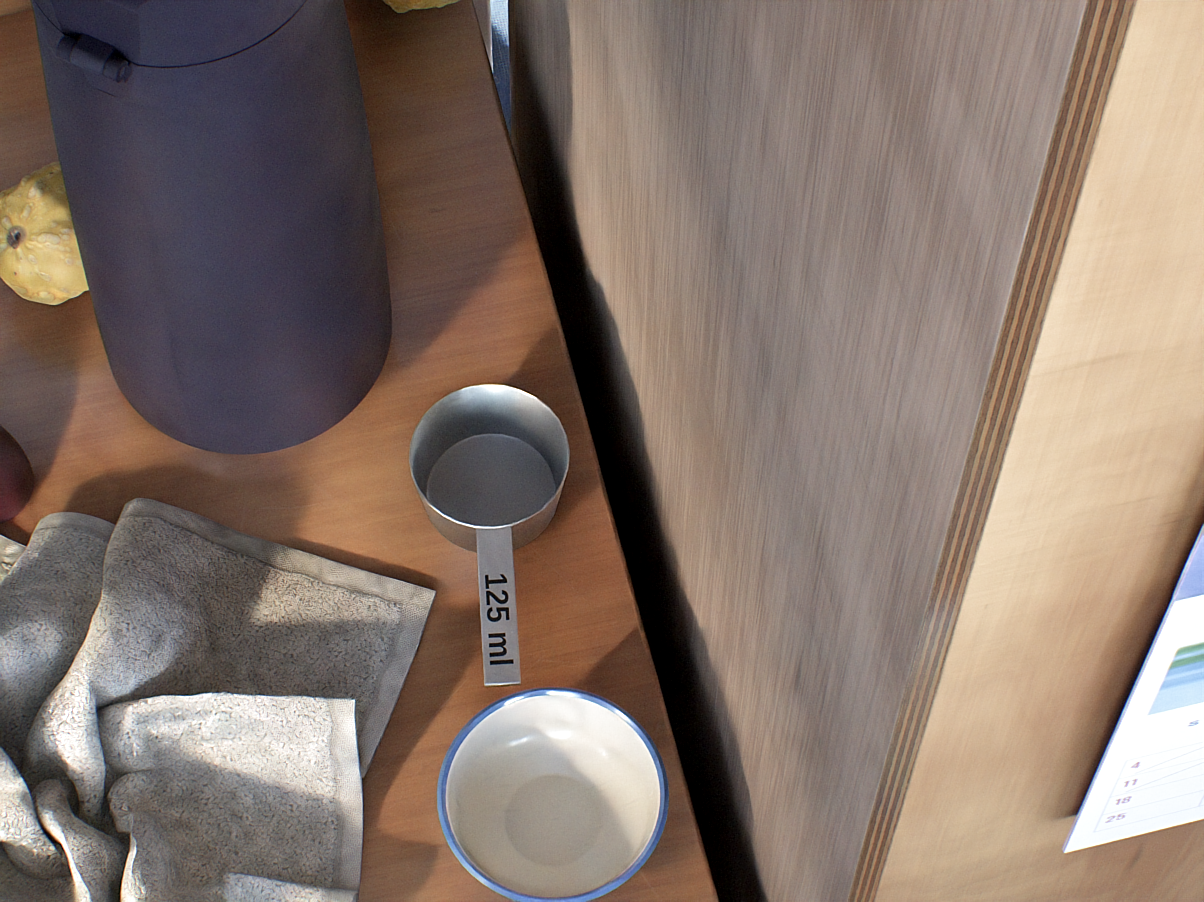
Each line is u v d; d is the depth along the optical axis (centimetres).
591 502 144.0
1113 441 78.3
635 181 129.7
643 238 131.0
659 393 136.3
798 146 94.5
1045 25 65.7
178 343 133.6
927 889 110.3
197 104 117.5
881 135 83.2
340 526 143.4
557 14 142.6
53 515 141.8
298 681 139.6
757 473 115.1
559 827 136.2
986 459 79.4
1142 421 77.6
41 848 132.8
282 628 140.7
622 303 141.9
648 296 133.2
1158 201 67.1
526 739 137.1
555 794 136.9
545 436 143.3
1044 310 70.8
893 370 88.1
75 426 145.6
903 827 103.0
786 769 123.5
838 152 89.0
